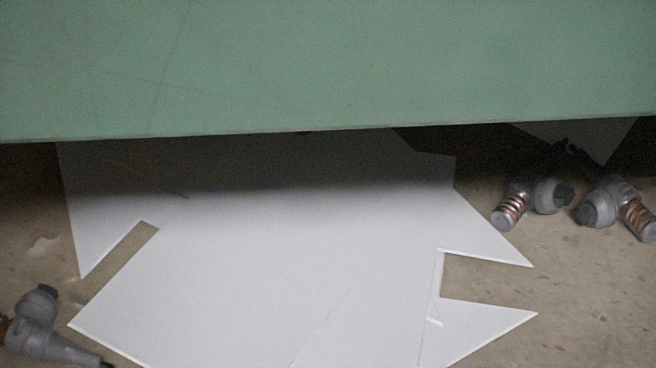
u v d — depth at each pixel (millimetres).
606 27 306
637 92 318
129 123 308
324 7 295
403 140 589
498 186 576
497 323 527
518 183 562
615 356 521
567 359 519
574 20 304
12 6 287
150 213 553
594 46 309
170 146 579
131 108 306
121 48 296
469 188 575
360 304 526
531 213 567
